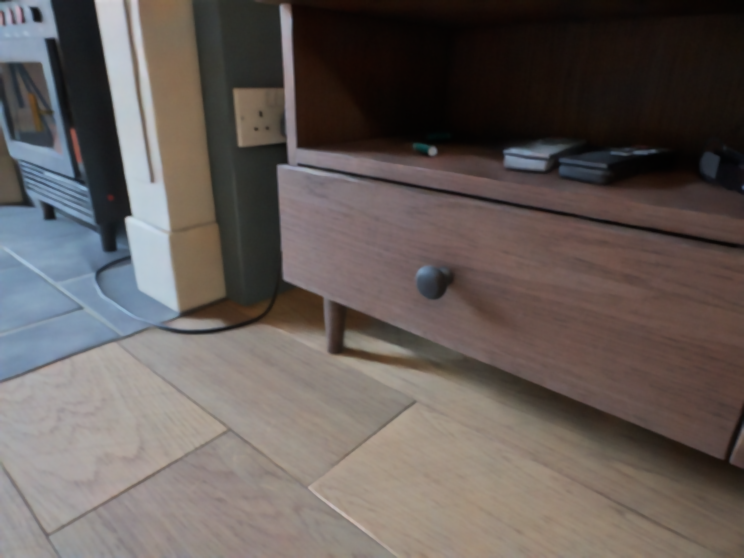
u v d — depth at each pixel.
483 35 0.753
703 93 0.597
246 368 0.689
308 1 0.533
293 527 0.450
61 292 0.900
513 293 0.445
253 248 0.846
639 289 0.373
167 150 0.747
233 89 0.737
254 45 0.747
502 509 0.474
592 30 0.655
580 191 0.408
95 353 0.718
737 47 0.565
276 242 0.882
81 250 1.110
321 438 0.560
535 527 0.455
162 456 0.529
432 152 0.569
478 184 0.459
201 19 0.720
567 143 0.546
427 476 0.511
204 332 0.778
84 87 0.964
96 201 1.035
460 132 0.822
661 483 0.508
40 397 0.620
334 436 0.564
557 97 0.708
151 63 0.697
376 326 0.812
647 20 0.613
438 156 0.571
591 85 0.675
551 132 0.727
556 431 0.579
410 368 0.698
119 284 0.942
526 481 0.507
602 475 0.516
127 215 1.092
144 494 0.482
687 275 0.350
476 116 0.797
